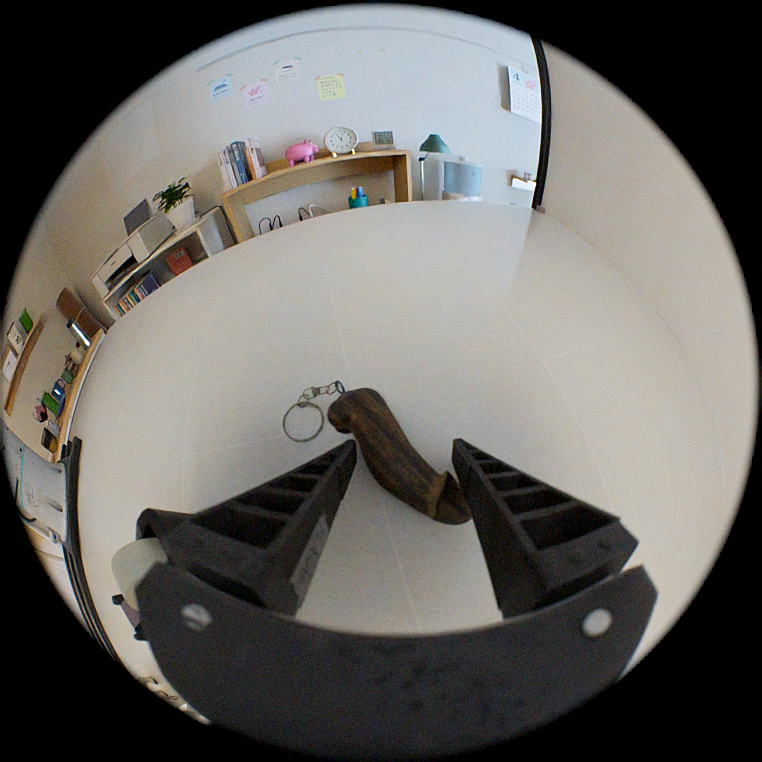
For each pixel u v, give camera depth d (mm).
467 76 295
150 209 508
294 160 570
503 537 53
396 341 196
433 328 201
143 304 352
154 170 355
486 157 735
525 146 633
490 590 93
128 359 244
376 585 104
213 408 177
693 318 112
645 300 227
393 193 899
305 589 53
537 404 154
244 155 484
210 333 233
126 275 519
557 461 130
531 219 376
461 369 176
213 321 245
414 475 115
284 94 341
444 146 512
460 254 271
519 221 359
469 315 207
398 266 260
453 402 163
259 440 159
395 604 96
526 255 273
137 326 298
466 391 166
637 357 165
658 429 117
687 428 99
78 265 368
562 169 273
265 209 809
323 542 75
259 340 214
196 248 792
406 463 118
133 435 167
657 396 135
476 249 279
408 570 108
